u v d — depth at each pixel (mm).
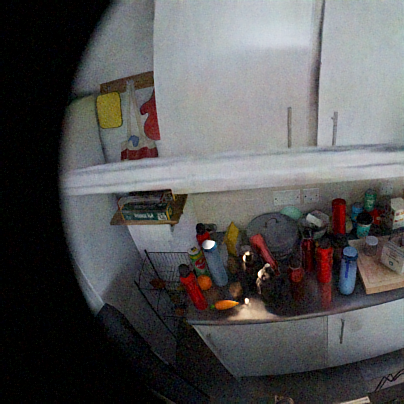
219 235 1353
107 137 921
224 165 186
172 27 622
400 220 1553
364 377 1443
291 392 1277
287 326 1024
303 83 872
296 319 982
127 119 909
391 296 1118
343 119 937
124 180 163
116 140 952
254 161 192
